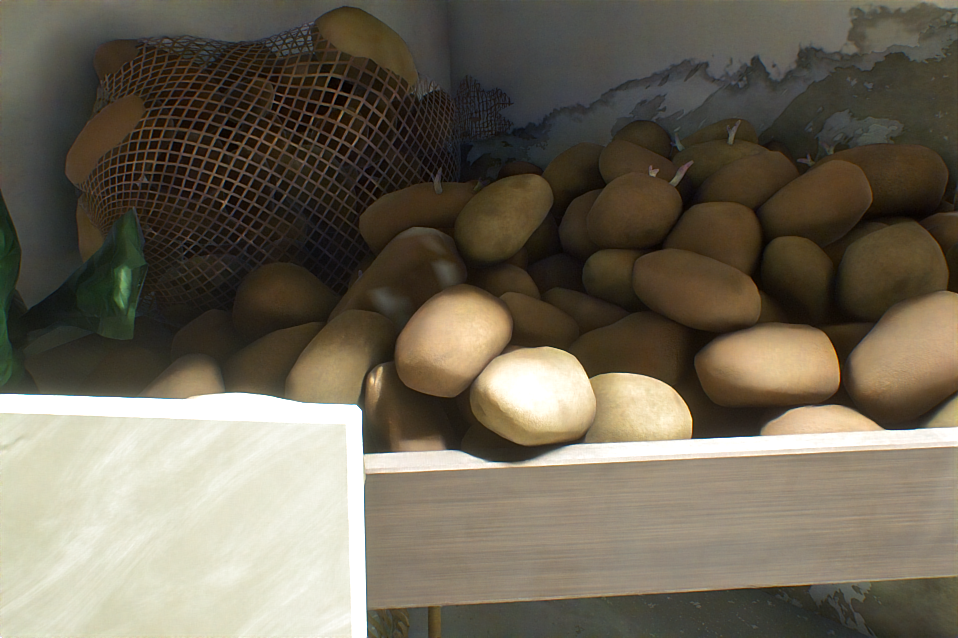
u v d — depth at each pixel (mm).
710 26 893
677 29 915
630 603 1070
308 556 371
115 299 458
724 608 1060
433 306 480
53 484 375
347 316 513
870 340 522
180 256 668
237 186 682
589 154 751
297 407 370
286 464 363
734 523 486
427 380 463
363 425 590
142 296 724
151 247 700
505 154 1107
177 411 365
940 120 792
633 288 562
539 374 466
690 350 541
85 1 720
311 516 367
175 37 728
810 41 838
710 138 845
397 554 480
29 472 374
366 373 509
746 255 588
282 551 371
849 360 526
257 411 364
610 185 631
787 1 839
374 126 755
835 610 1031
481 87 1096
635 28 944
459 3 1074
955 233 622
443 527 475
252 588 376
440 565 485
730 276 509
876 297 553
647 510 479
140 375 609
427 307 482
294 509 367
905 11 781
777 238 595
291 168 697
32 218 726
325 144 717
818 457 472
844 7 810
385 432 486
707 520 484
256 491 367
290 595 375
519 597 498
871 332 527
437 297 490
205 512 371
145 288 677
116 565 380
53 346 768
